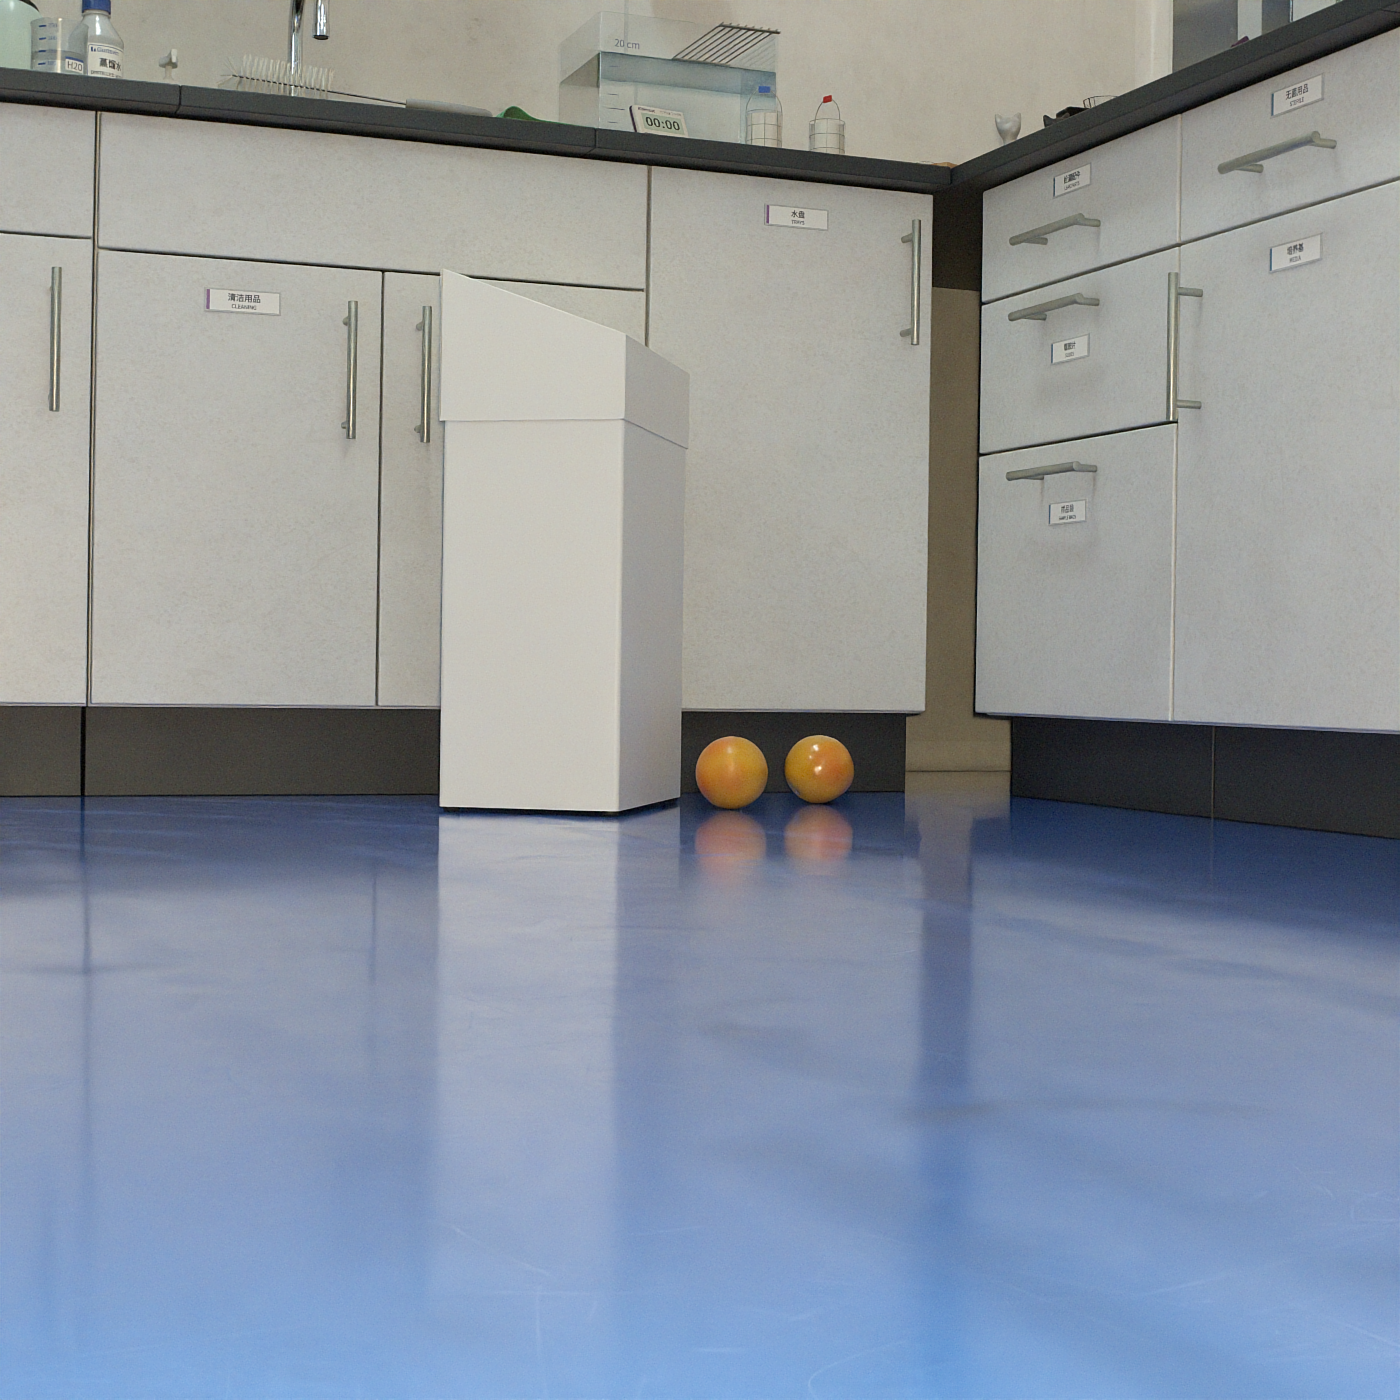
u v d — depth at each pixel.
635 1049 0.955
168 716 2.739
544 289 2.842
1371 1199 0.693
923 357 3.042
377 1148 0.749
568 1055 0.937
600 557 2.468
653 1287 0.584
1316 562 2.334
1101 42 3.914
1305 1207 0.682
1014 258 2.936
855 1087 0.874
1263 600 2.421
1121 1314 0.565
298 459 2.731
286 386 2.724
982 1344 0.538
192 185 2.677
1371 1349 0.536
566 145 2.807
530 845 2.056
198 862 1.823
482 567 2.496
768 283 2.956
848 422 3.003
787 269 2.966
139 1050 0.930
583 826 2.318
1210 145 2.518
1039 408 2.873
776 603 2.969
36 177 2.610
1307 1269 0.609
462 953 1.268
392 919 1.433
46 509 2.622
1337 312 2.303
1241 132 2.462
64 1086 0.847
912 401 3.038
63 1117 0.789
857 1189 0.700
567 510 2.475
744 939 1.356
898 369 3.029
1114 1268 0.609
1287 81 2.383
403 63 3.456
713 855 1.976
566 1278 0.592
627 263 2.883
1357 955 1.316
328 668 2.750
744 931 1.398
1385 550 2.230
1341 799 2.387
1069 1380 0.511
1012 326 2.940
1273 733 2.501
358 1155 0.737
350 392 2.710
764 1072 0.904
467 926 1.401
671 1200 0.682
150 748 2.732
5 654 2.609
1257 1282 0.596
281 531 2.726
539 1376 0.508
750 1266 0.607
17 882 1.630
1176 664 2.577
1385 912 1.564
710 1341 0.538
